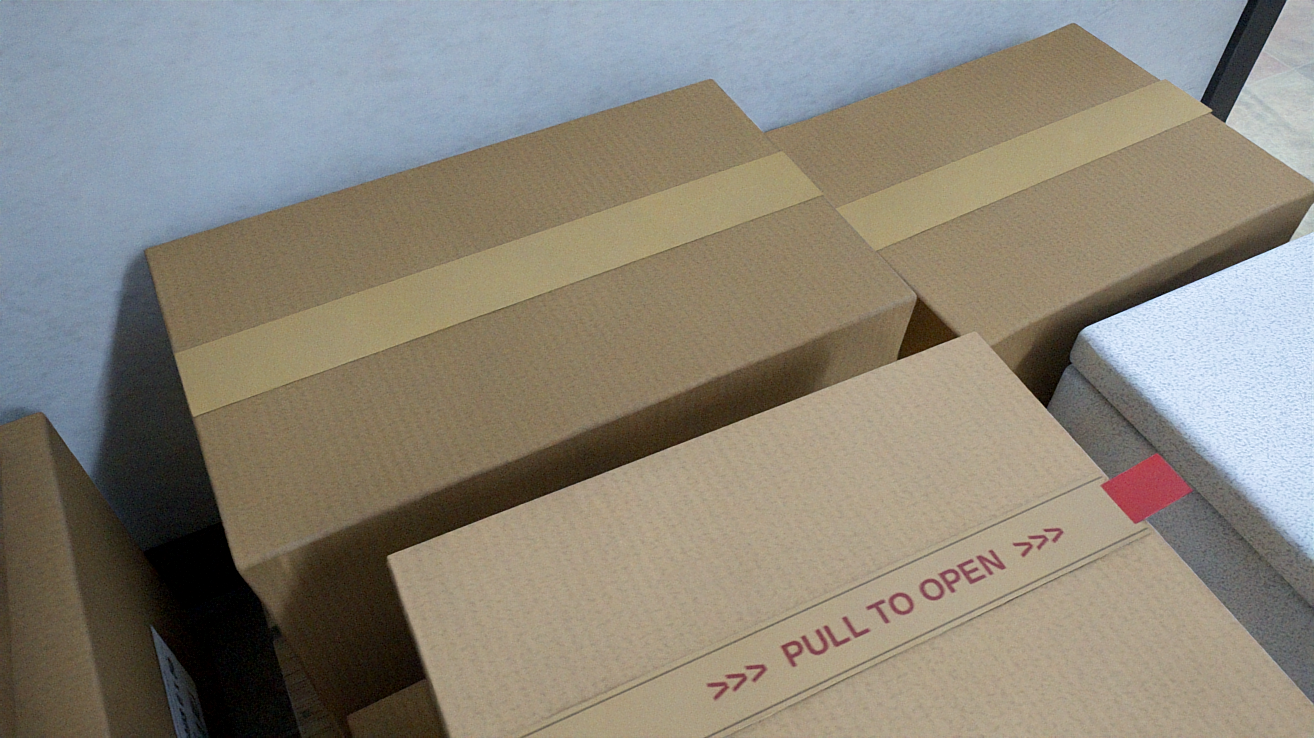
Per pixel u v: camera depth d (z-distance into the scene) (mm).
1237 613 630
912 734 386
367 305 609
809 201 673
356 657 603
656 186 681
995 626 414
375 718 553
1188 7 1052
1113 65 880
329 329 597
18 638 575
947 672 402
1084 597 423
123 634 645
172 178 663
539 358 585
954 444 472
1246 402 633
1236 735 387
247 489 527
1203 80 1161
